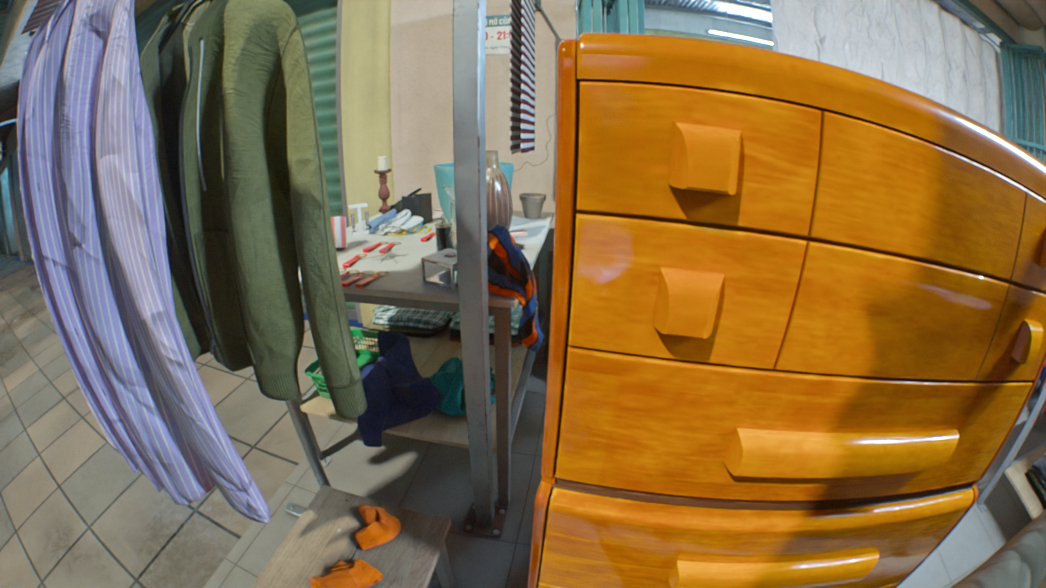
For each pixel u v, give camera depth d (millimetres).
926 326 271
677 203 335
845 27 1327
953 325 253
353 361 562
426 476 1282
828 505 389
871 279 287
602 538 486
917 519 307
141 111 262
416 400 1228
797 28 1423
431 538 719
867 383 318
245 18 386
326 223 478
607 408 433
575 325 409
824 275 306
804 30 1416
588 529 486
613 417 435
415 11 1608
